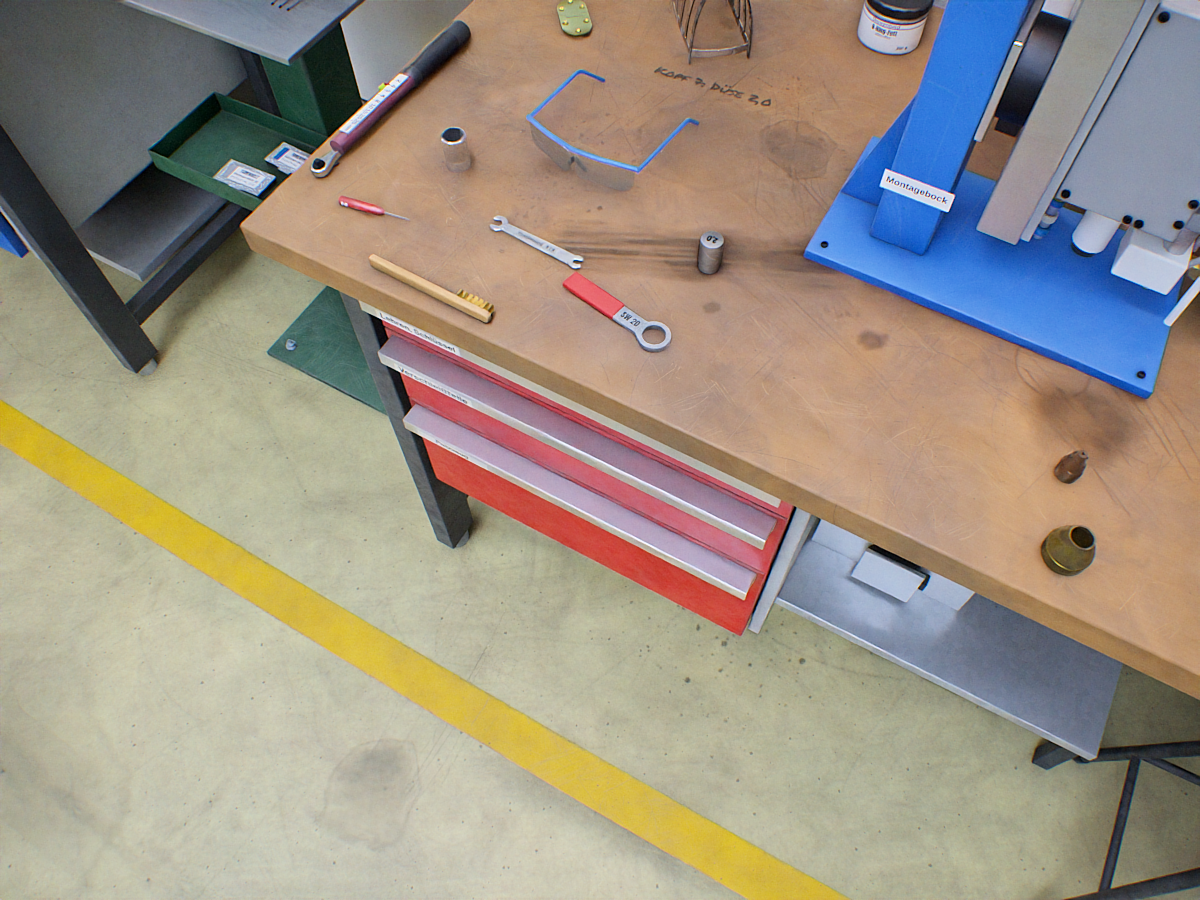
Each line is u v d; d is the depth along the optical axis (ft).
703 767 5.055
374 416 6.236
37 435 6.177
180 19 3.493
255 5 3.526
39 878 4.751
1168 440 2.679
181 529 5.809
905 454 2.661
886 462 2.648
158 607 5.544
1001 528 2.538
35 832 4.872
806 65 3.556
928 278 2.948
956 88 2.459
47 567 5.679
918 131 2.628
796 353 2.846
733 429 2.707
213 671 5.341
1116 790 4.955
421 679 5.314
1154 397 2.758
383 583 5.621
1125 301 2.899
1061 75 2.236
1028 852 4.802
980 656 4.740
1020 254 3.001
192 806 4.952
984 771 5.023
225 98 4.993
